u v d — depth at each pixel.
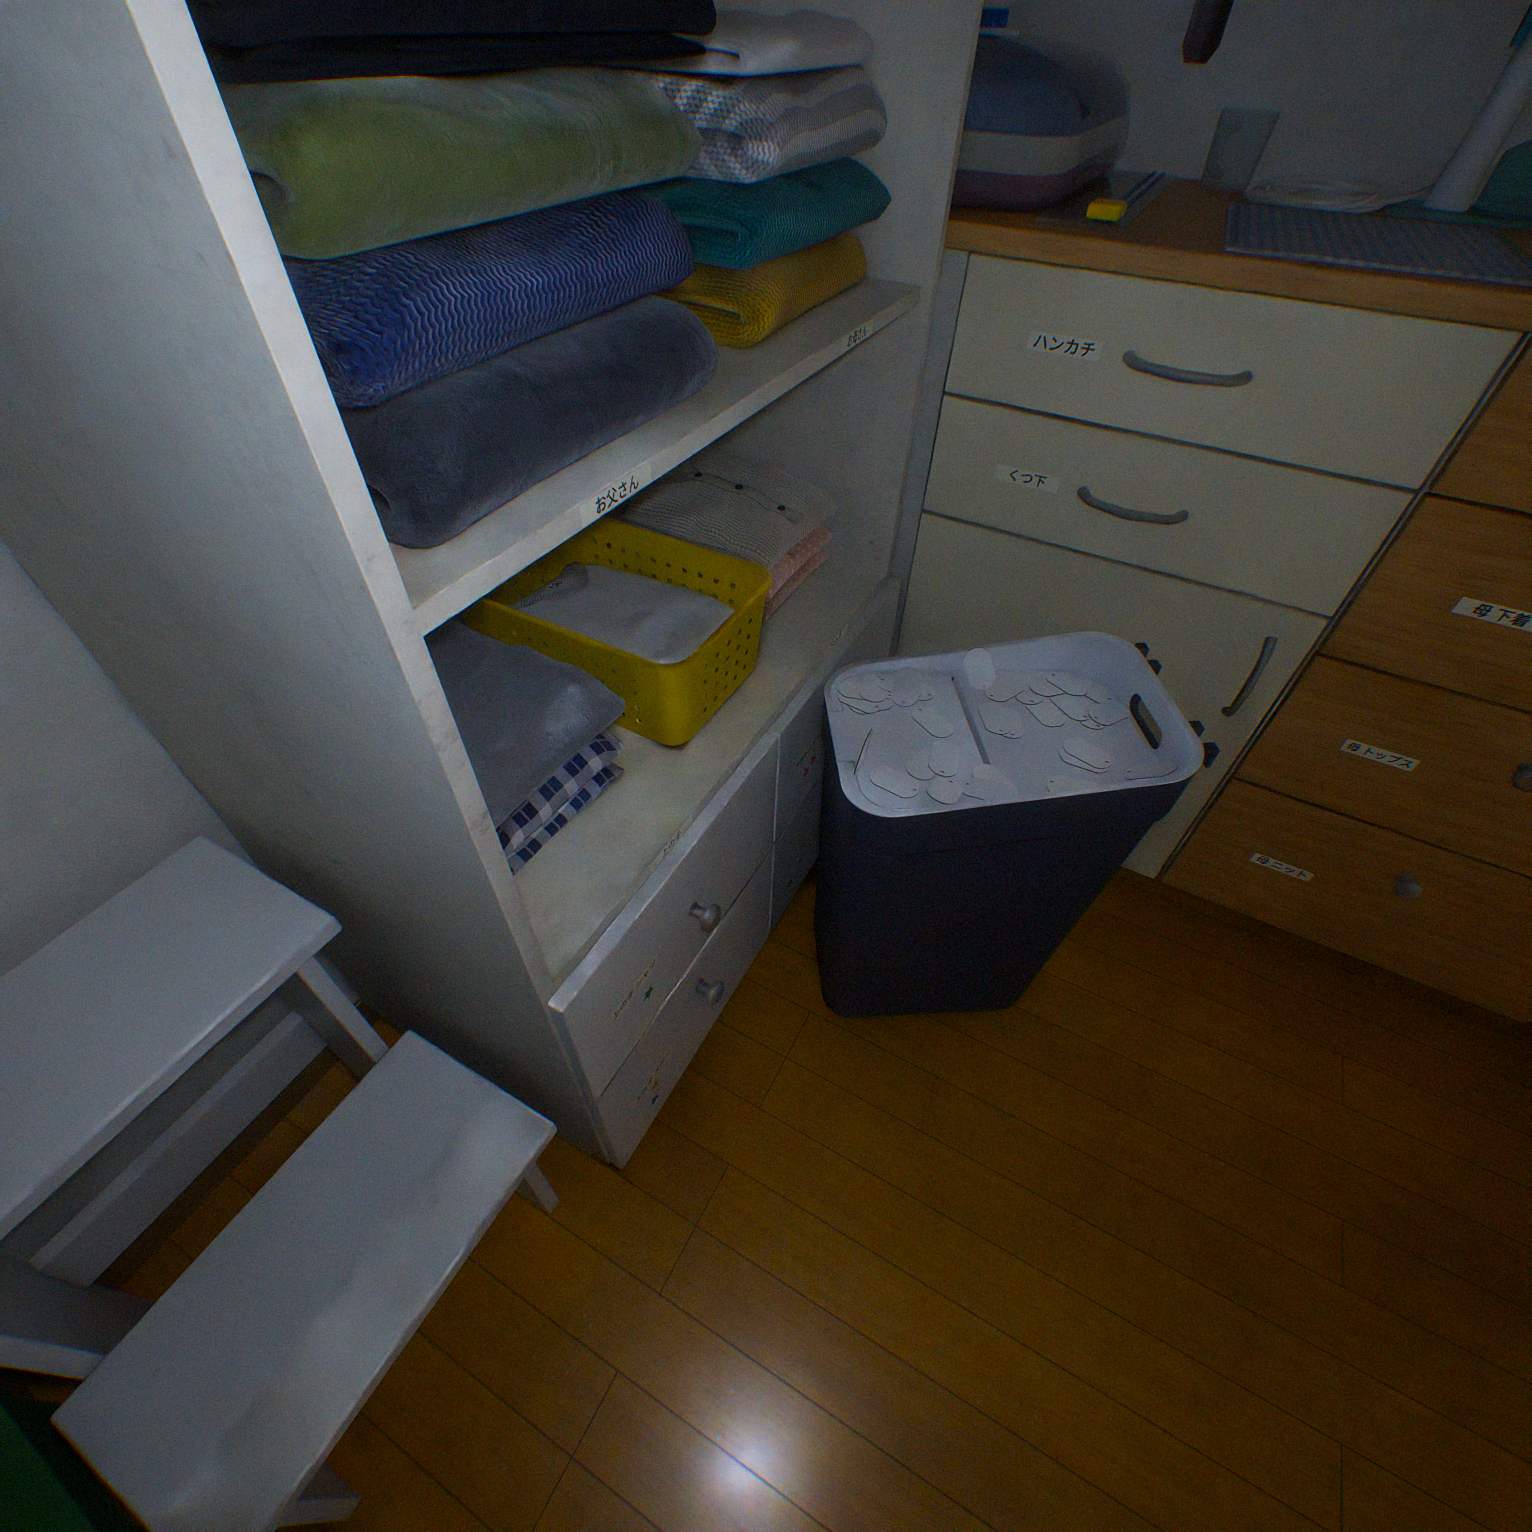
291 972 0.599
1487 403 0.654
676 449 0.488
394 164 0.288
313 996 0.673
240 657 0.427
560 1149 0.923
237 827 0.702
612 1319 0.805
